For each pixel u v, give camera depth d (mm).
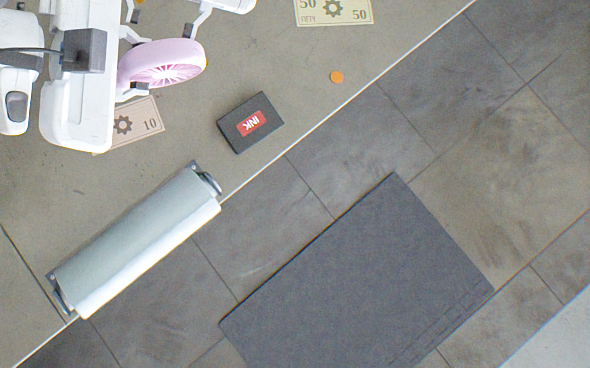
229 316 1824
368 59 1074
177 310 1834
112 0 669
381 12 1093
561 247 1875
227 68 1070
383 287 1843
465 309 1828
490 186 1916
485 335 1819
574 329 1822
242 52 1076
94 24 658
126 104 1055
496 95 1980
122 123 1048
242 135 1027
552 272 1859
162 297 1842
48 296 987
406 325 1819
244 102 1040
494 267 1861
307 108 1054
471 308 1830
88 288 826
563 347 1811
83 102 642
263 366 1794
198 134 1044
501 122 1960
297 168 1928
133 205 1018
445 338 1817
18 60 590
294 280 1847
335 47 1079
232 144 1024
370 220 1886
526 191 1912
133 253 836
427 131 1954
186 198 853
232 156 1036
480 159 1934
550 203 1904
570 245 1876
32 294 987
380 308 1830
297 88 1062
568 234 1883
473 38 2022
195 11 1093
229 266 1863
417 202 1899
